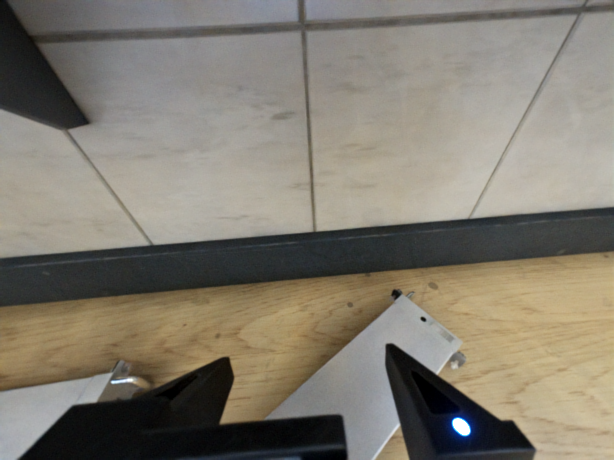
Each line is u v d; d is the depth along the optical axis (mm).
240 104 164
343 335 218
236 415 172
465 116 182
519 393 175
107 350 218
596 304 233
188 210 220
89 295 265
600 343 202
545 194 244
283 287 270
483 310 233
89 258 230
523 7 142
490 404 170
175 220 227
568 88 175
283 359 203
